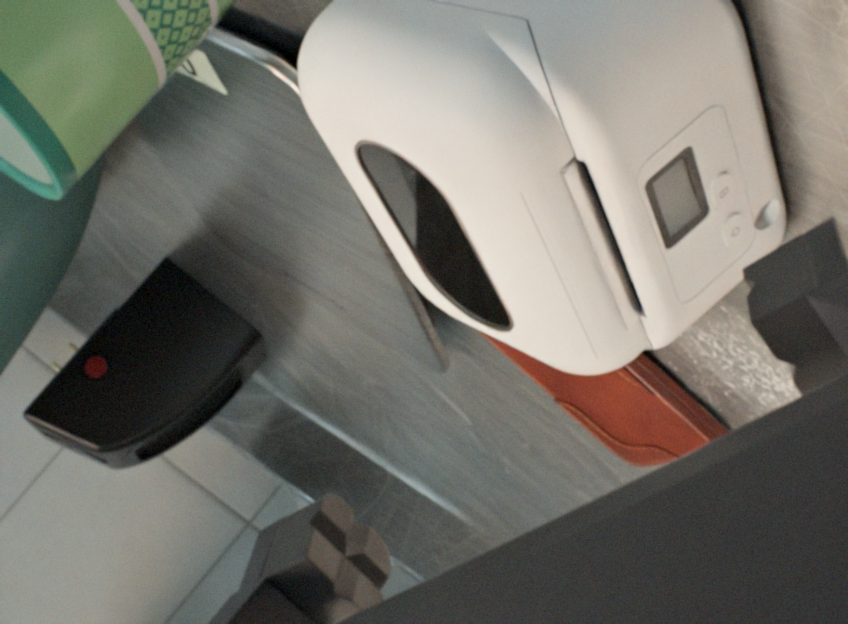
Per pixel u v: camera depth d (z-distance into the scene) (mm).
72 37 309
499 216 274
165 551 1019
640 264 290
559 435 616
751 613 106
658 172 274
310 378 913
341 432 997
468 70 256
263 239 615
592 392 493
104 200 898
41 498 1079
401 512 950
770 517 114
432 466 876
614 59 255
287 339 858
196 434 1070
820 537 108
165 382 881
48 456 1100
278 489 1021
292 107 445
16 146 372
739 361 412
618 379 466
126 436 868
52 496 1077
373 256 521
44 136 313
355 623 149
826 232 161
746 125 282
